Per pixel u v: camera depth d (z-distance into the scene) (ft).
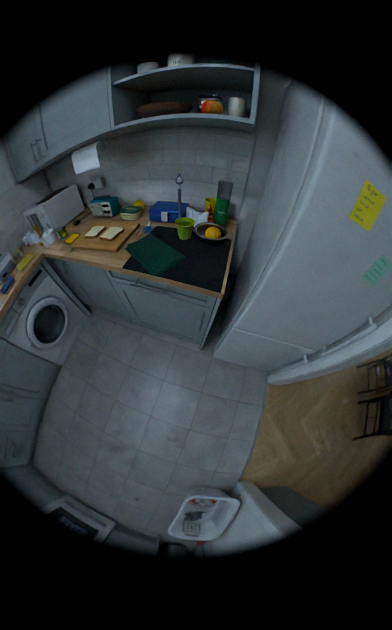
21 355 2.210
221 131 1.401
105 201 2.510
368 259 0.647
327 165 0.390
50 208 2.189
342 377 3.591
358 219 0.507
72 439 2.679
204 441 3.052
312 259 0.972
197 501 1.861
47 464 1.841
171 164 2.143
